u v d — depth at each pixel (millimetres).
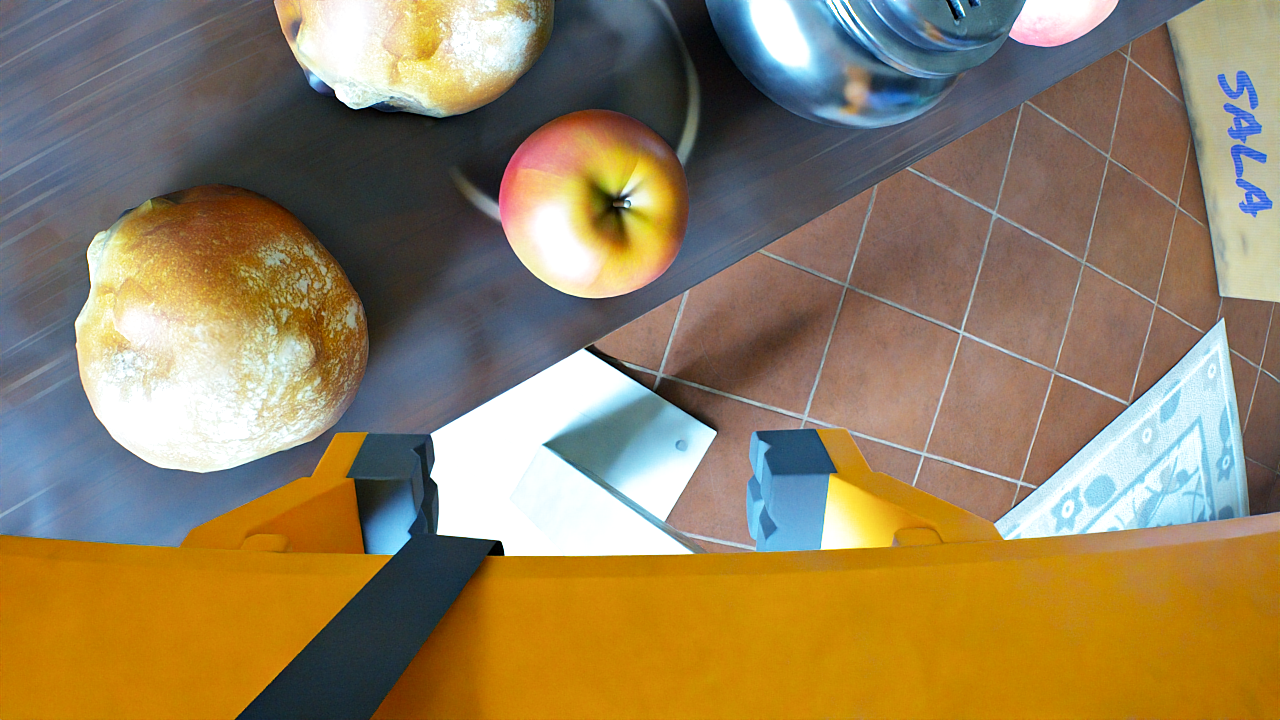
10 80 280
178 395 262
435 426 355
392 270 342
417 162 341
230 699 69
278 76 318
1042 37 393
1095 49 472
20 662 70
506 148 353
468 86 305
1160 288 1948
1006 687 70
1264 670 67
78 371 302
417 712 69
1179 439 2033
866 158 418
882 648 75
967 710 68
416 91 301
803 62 323
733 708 69
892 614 80
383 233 339
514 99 352
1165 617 76
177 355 261
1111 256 1863
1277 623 73
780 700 70
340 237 334
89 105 293
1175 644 72
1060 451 1864
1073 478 1880
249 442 281
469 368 358
